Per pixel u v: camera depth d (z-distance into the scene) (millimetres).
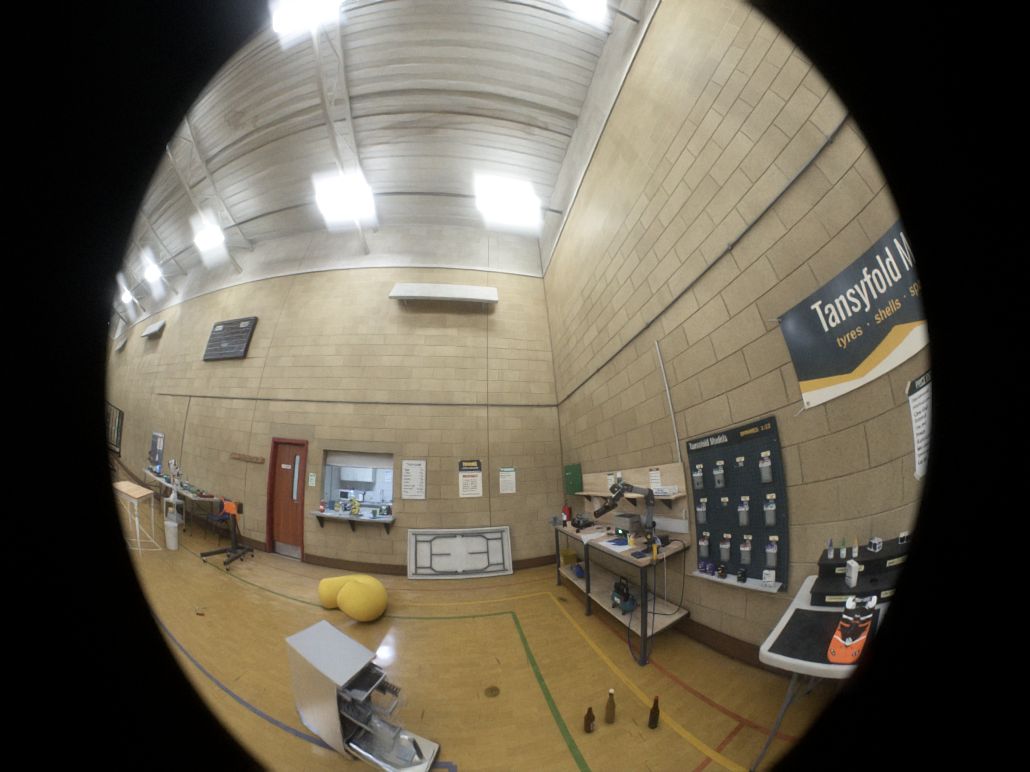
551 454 4485
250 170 2374
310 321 4084
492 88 2784
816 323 691
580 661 1416
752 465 1121
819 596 354
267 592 1571
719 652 978
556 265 4861
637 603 1670
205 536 1837
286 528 2964
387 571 3214
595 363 3353
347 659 703
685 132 1322
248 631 838
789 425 894
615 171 2510
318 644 688
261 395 3379
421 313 4732
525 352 5002
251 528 2629
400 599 2464
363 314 4425
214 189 1905
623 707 862
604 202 2871
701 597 1338
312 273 4395
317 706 463
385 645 1517
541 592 2808
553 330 5089
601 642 1611
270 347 3683
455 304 4973
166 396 2216
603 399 3134
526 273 5650
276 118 1802
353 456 3773
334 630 846
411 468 3831
